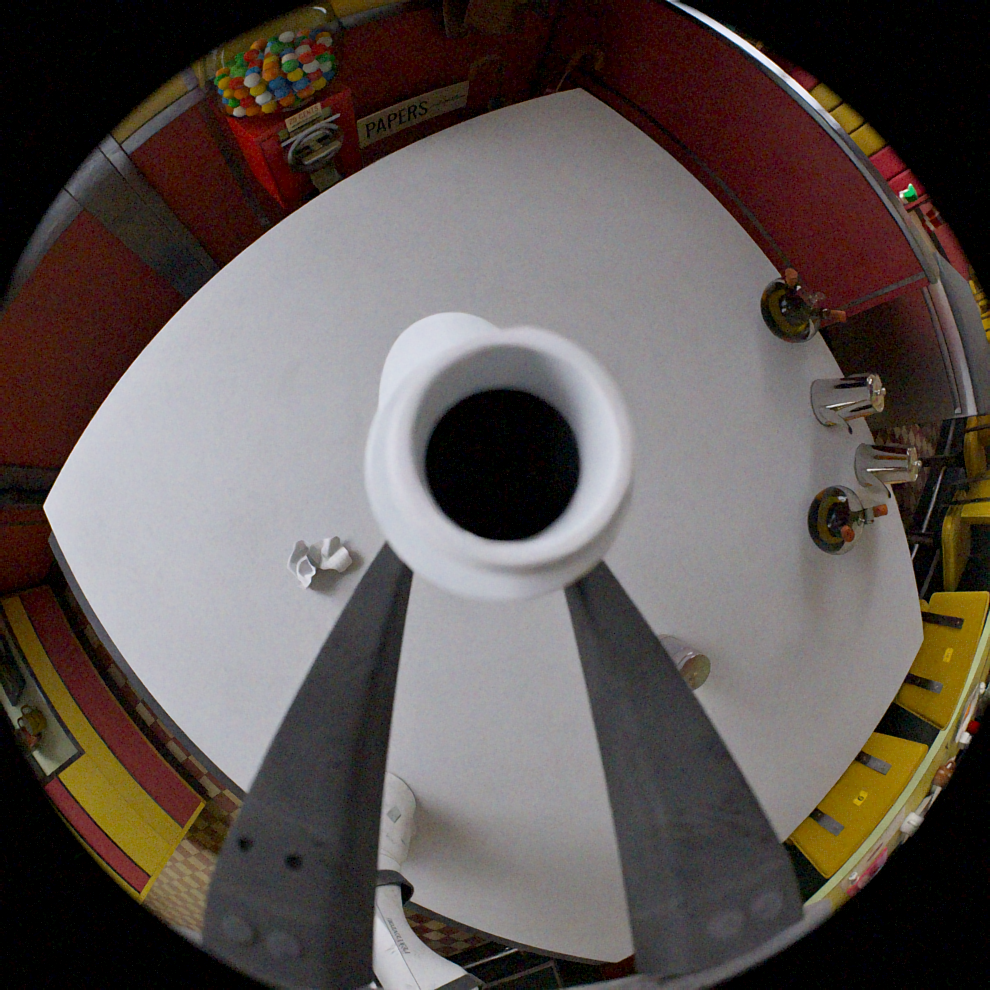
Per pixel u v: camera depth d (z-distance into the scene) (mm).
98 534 420
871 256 482
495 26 380
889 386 1055
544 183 509
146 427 434
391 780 473
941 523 961
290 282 462
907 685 726
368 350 479
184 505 446
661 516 533
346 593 478
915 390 922
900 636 651
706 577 545
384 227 478
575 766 521
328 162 490
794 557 572
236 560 458
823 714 603
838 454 591
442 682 495
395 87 588
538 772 514
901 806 546
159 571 439
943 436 1713
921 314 774
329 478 475
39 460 666
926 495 1642
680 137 655
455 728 497
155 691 433
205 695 448
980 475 809
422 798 491
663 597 535
